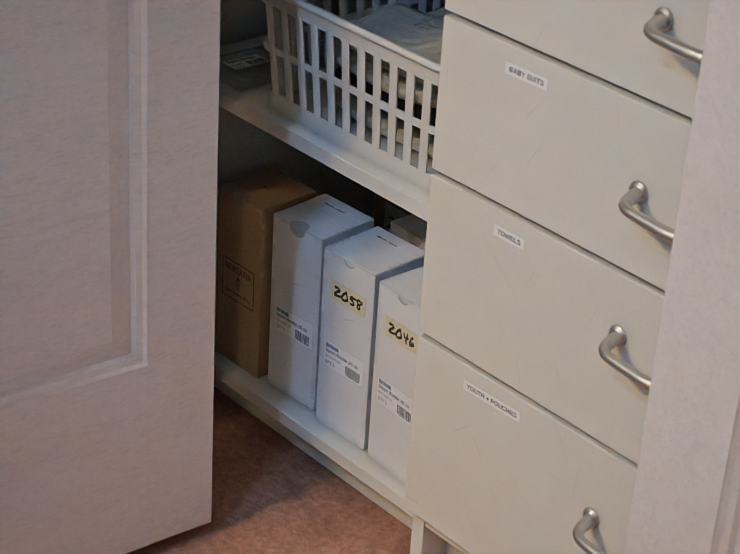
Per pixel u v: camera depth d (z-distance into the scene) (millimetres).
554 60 1618
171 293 1861
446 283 1813
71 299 1791
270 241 2125
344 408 2089
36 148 1690
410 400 1978
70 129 1703
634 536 1454
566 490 1765
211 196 1836
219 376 2231
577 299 1675
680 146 1525
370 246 2032
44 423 1837
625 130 1568
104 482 1920
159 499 1979
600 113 1584
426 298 1844
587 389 1700
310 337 2111
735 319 1305
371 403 2041
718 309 1315
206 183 1825
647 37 1464
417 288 1954
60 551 1926
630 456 1682
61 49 1659
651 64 1523
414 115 1902
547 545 1812
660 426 1395
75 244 1765
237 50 2163
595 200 1620
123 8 1686
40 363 1804
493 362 1793
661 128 1535
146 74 1724
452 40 1702
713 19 1241
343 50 1879
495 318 1771
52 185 1719
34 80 1657
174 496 1990
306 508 2109
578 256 1657
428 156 1926
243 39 2215
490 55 1668
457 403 1855
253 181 2158
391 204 2325
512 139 1679
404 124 1845
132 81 1725
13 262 1731
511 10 1631
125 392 1883
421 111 1903
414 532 2011
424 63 1778
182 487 1991
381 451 2051
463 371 1833
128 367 1873
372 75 1929
